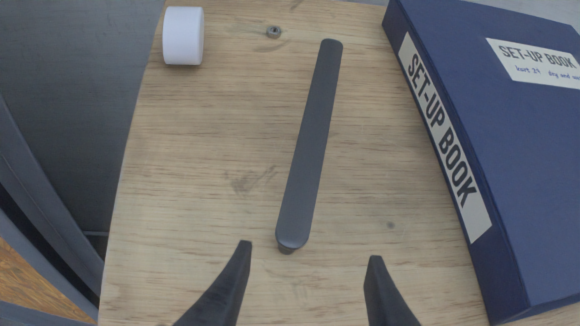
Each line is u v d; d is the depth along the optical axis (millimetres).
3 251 394
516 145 264
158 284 221
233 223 252
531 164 255
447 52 321
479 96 291
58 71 547
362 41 388
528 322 228
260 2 409
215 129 297
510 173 247
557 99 309
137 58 546
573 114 300
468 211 260
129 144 279
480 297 238
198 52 308
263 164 283
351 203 272
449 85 293
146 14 488
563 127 286
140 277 222
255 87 329
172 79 323
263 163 283
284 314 220
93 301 540
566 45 378
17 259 410
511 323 227
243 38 367
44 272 432
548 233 220
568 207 235
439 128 300
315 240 252
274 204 264
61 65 538
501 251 221
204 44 356
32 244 361
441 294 237
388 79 357
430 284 241
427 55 317
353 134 310
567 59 358
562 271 204
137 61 550
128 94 601
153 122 293
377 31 403
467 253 257
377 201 275
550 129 282
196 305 82
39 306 630
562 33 395
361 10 425
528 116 286
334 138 305
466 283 243
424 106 324
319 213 264
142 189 258
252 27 380
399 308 88
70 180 784
